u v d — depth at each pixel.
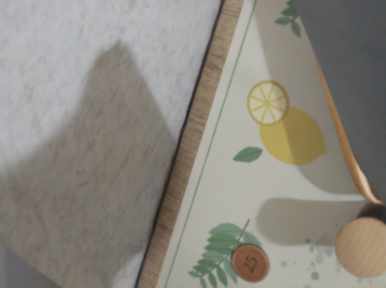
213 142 0.279
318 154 0.243
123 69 0.229
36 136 0.200
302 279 0.255
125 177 0.270
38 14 0.173
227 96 0.270
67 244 0.251
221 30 0.269
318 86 0.239
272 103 0.255
